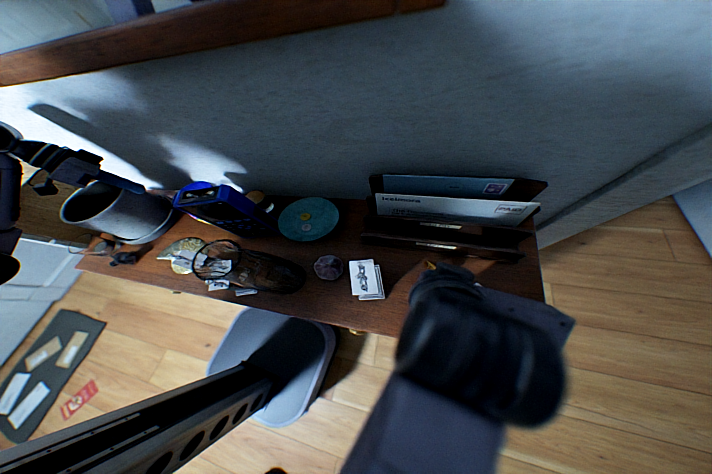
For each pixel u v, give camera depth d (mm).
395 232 448
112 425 452
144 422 485
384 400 149
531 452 787
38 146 402
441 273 236
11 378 1360
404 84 254
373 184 413
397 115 297
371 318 389
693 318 870
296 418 776
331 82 267
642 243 1029
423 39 209
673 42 181
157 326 1339
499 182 328
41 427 1186
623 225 1082
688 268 949
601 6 169
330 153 401
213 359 933
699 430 735
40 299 1517
